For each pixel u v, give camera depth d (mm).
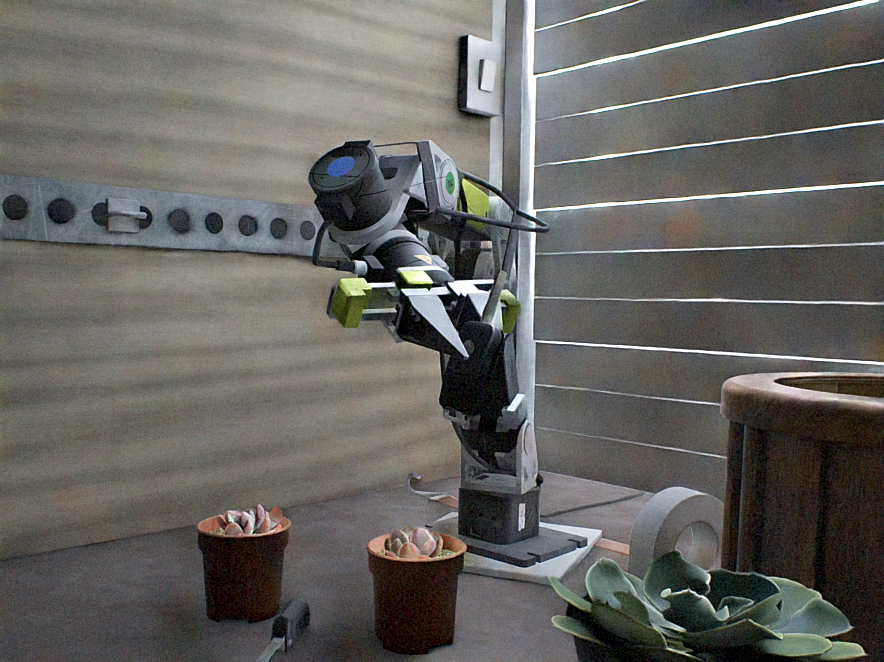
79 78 1008
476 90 1426
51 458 1007
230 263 1155
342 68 1265
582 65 1566
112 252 1044
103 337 1042
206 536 798
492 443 996
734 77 1227
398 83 1339
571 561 975
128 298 1061
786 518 654
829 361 1154
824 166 1137
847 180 1116
